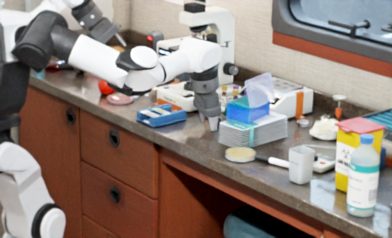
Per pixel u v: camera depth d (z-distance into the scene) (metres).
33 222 2.839
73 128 3.288
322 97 3.056
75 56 2.439
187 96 2.992
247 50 3.342
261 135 2.720
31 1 3.552
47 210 2.872
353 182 2.227
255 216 2.877
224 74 3.124
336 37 2.969
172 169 2.955
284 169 2.540
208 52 2.620
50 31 2.432
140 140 2.954
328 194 2.377
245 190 2.608
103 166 3.172
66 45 2.433
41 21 2.445
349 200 2.252
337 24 2.968
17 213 2.840
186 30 3.608
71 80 3.338
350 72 2.961
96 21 2.998
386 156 2.612
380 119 2.658
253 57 3.323
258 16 3.259
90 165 3.250
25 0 3.548
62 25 2.472
